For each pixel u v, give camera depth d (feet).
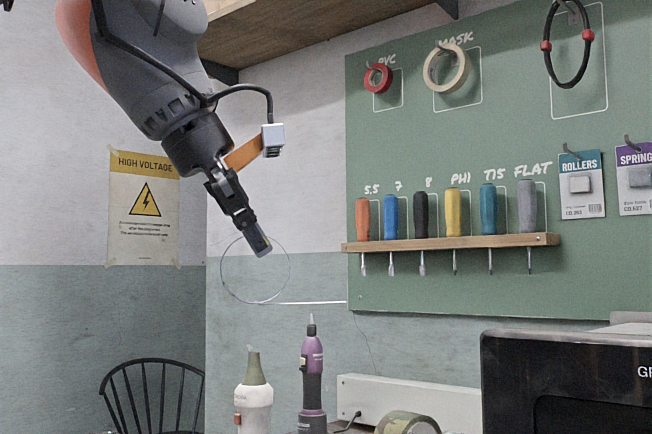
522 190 3.778
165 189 11.248
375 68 4.623
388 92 4.723
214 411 5.937
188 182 11.641
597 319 3.593
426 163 4.451
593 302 3.614
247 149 2.407
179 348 11.235
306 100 5.384
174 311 11.214
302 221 5.318
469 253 4.173
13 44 9.466
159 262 11.047
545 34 3.772
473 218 4.171
